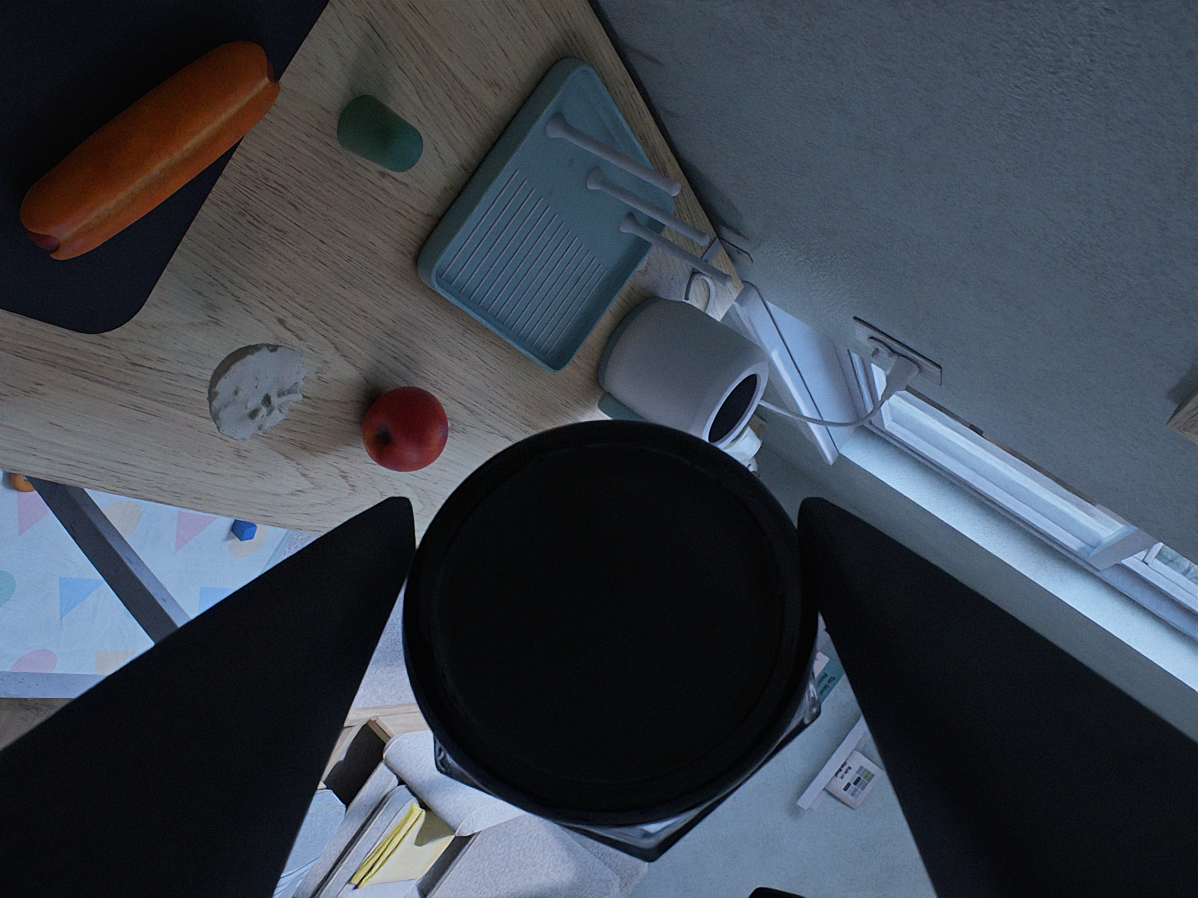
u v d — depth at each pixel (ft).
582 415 3.239
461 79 1.889
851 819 9.915
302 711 0.317
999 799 0.255
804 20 1.630
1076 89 1.290
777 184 2.533
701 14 1.873
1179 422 1.979
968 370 2.929
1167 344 1.818
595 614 0.451
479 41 1.864
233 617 0.360
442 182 2.028
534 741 0.426
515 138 2.054
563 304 2.683
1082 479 3.166
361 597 0.399
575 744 0.424
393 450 2.203
